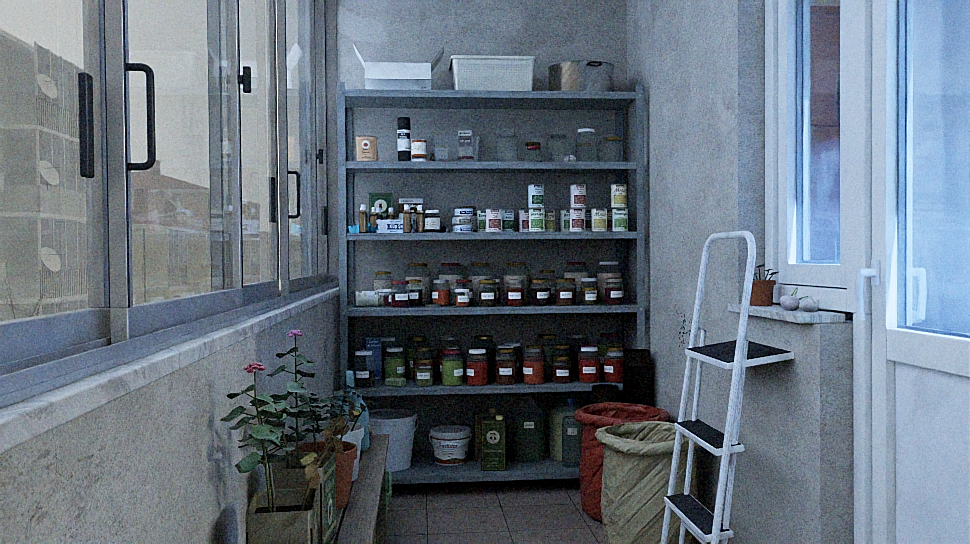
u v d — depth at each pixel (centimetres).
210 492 154.2
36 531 84.5
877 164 216.4
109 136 117.6
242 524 181.6
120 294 118.1
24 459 82.0
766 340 259.9
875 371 218.3
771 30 275.7
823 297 242.0
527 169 405.6
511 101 401.3
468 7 421.2
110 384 99.4
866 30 218.8
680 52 341.7
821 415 225.9
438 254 422.0
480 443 405.2
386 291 393.2
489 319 424.9
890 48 212.2
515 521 346.4
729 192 289.5
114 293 118.1
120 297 118.1
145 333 125.8
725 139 292.8
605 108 422.5
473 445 425.2
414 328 421.5
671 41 353.6
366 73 379.3
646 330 396.5
